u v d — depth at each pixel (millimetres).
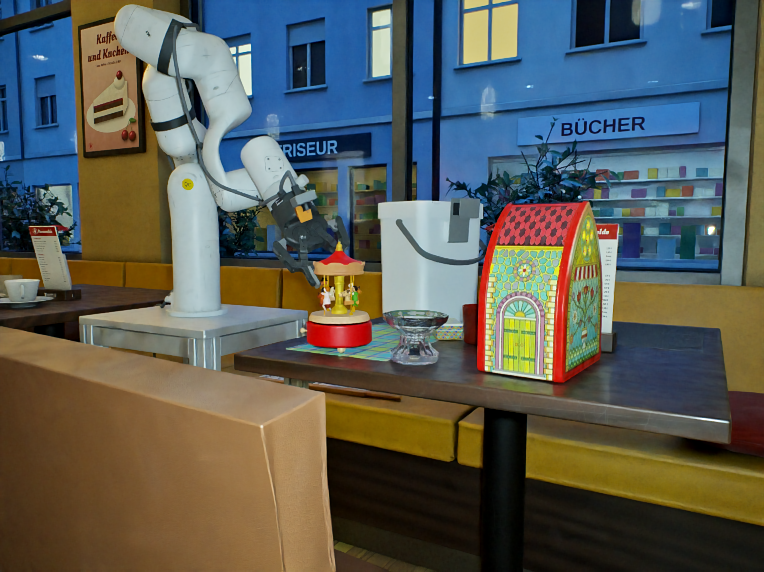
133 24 1065
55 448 389
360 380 841
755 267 1656
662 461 1276
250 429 265
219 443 282
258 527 282
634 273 1959
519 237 822
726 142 1818
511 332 800
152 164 2800
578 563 1409
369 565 853
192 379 329
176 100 1174
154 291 1965
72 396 359
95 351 401
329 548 308
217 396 300
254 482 275
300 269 1014
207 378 329
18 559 466
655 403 680
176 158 1214
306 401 286
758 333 1580
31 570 454
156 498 328
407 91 2324
